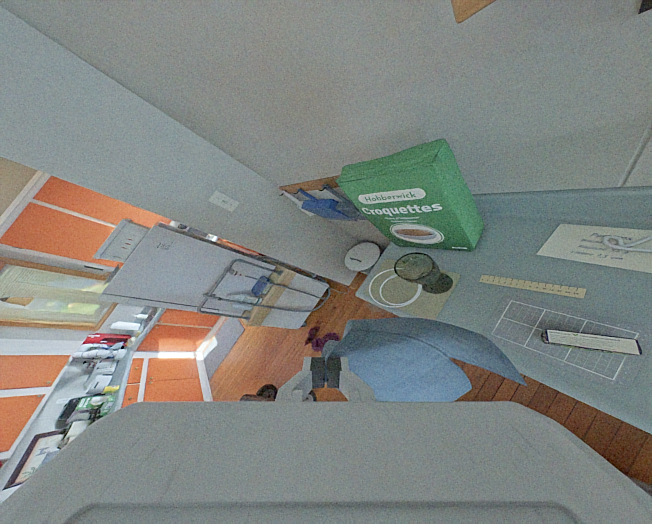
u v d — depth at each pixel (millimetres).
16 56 548
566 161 337
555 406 810
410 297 564
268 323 1588
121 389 1960
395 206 430
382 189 405
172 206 849
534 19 207
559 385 334
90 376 2359
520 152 354
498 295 444
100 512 60
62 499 61
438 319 496
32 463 1638
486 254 498
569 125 286
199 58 429
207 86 506
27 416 1649
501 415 89
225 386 2259
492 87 278
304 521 58
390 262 663
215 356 2711
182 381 2381
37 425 1893
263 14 300
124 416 88
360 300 1661
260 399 1456
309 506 61
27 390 1843
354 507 61
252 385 1989
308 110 452
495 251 488
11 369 1948
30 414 1669
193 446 76
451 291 504
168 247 1139
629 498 59
